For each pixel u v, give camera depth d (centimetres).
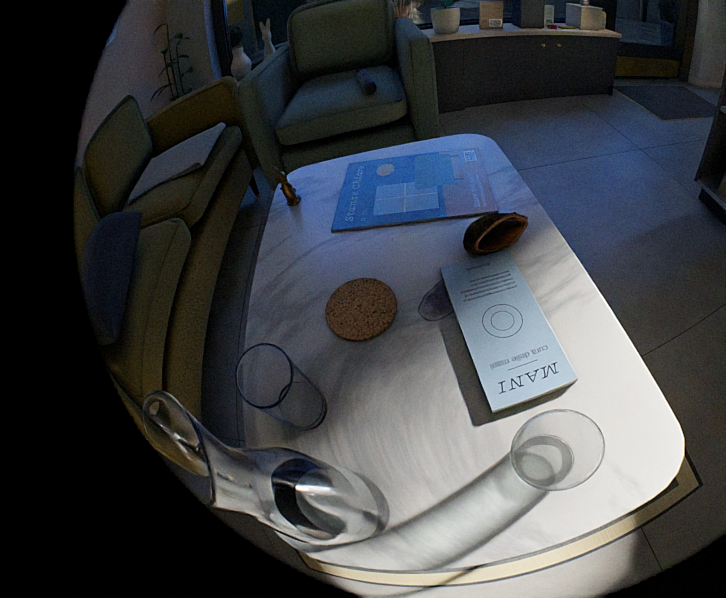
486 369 33.3
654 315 83.7
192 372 46.2
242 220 118.6
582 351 35.6
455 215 54.2
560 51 184.0
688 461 47.1
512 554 16.4
